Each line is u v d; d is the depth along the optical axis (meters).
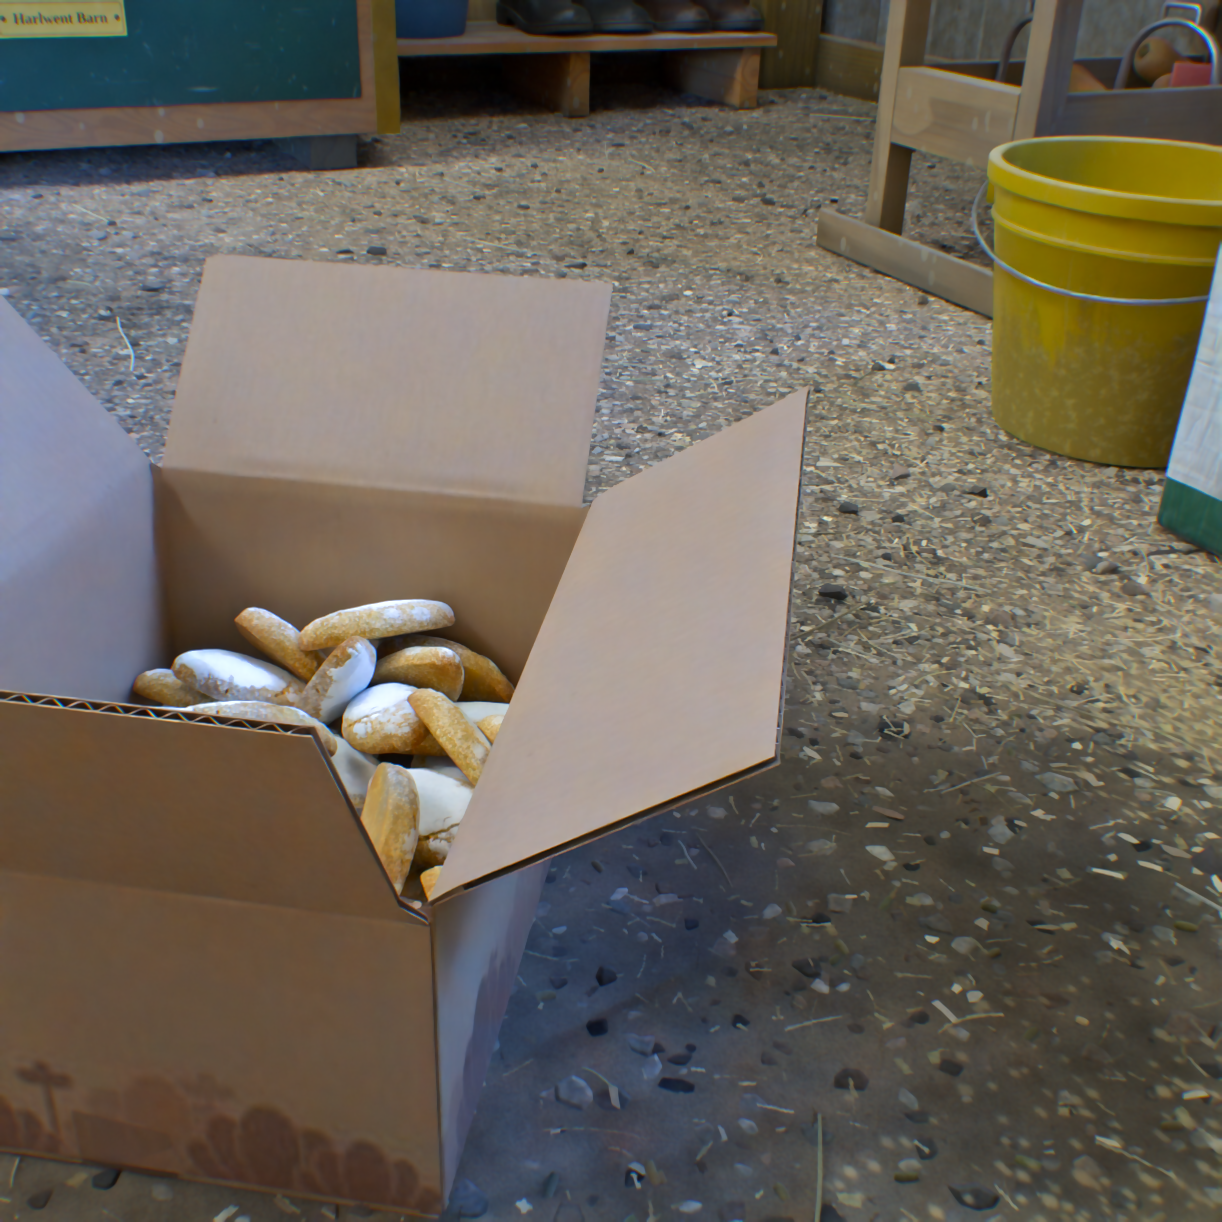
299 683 0.719
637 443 1.131
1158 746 0.761
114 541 0.681
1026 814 0.702
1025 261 1.082
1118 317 1.045
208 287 0.738
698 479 0.615
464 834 0.443
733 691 0.421
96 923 0.439
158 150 2.145
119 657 0.699
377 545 0.714
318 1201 0.488
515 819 0.430
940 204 1.980
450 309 0.723
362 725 0.651
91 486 0.665
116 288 1.474
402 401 0.711
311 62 1.947
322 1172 0.478
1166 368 1.059
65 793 0.368
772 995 0.584
